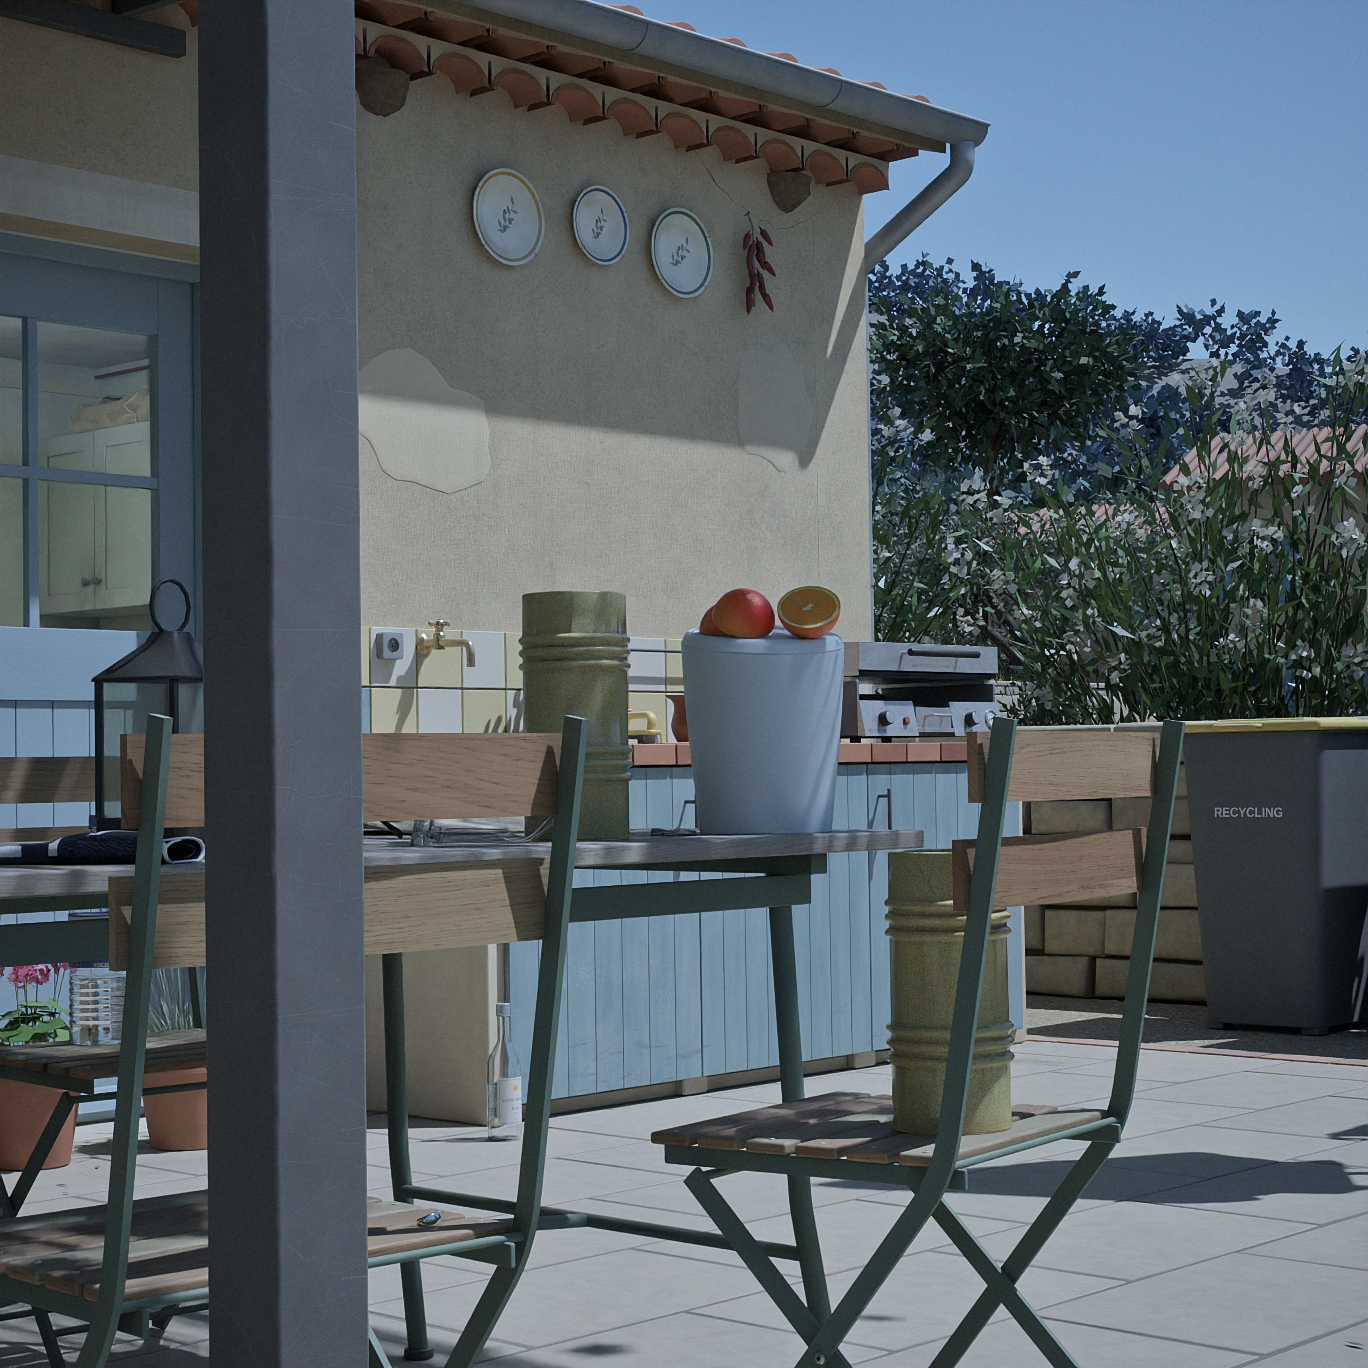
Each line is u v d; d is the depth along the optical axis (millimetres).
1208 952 7553
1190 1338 3516
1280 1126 5535
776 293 7465
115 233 5755
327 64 1293
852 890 6667
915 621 12949
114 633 5950
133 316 6021
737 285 7335
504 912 1964
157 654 2865
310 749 1270
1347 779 7417
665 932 6127
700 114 7082
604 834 2771
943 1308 3738
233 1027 1271
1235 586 10318
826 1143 2416
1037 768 2359
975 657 7128
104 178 5723
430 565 6415
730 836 2858
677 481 7115
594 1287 3928
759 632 2931
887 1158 2359
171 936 1760
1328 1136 5375
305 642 1270
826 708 2943
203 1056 3250
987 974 2468
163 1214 2083
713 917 6257
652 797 6109
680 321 7147
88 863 2272
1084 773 2422
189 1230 2014
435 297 6459
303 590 1270
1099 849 2489
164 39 5812
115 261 5946
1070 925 8662
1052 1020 7897
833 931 6602
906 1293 3849
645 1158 5214
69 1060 3228
